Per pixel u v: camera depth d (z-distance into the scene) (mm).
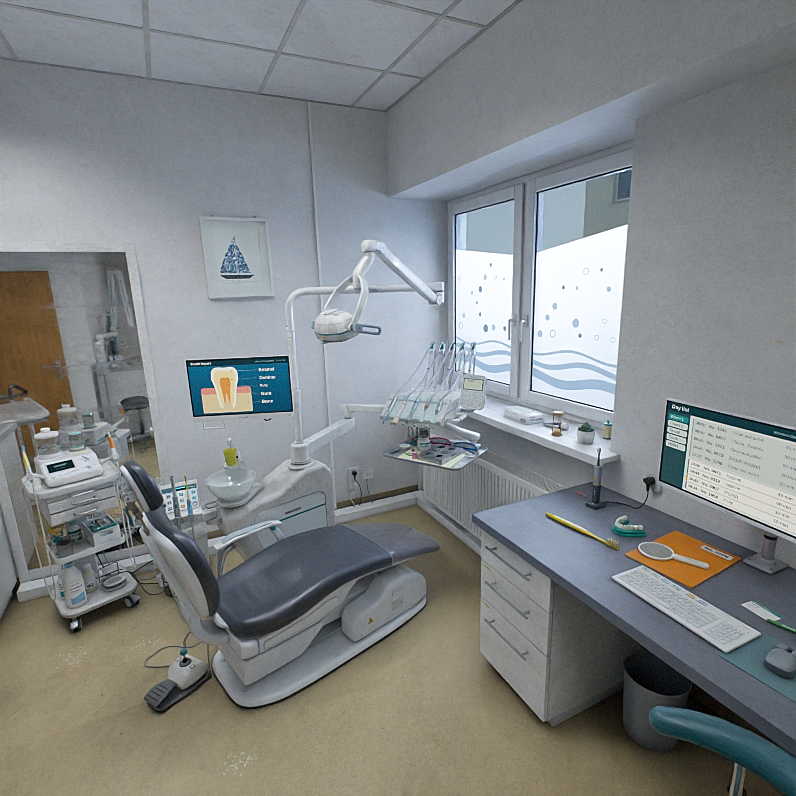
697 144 1705
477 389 2491
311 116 3049
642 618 1385
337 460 3607
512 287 3006
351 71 2635
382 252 2289
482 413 2944
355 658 2263
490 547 2007
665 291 1885
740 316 1651
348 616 2320
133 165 2690
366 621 2320
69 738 1895
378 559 2323
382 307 3522
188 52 2370
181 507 2304
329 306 2314
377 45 2362
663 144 1816
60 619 2603
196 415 2351
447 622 2487
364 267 2227
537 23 1961
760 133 1527
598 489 2060
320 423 3489
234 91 2835
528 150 2296
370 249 2232
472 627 2444
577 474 2437
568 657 1819
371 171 3287
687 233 1778
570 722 1897
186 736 1889
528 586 1807
